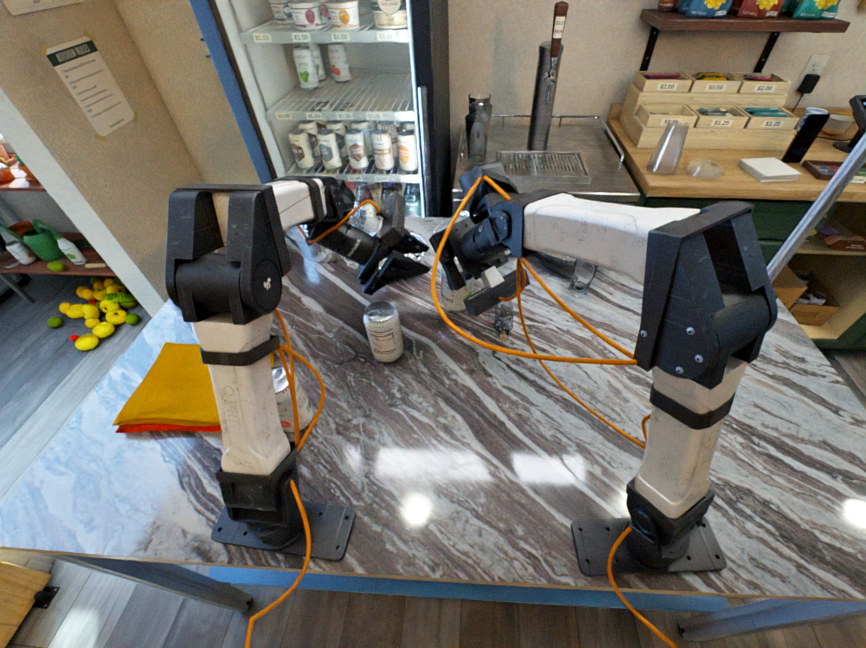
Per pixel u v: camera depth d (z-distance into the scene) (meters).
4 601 1.103
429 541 0.539
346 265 0.983
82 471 0.615
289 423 0.626
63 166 1.275
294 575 1.052
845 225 1.737
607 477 0.598
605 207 0.368
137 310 2.145
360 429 0.662
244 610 1.155
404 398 0.704
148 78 1.593
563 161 1.362
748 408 0.678
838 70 1.432
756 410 0.675
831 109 1.514
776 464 0.606
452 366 0.753
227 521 0.551
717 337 0.284
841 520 0.547
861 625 1.132
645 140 1.377
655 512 0.426
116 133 1.462
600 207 0.371
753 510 0.559
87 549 0.536
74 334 2.023
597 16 1.369
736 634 0.933
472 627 1.152
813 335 1.756
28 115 1.165
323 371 0.749
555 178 1.242
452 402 0.696
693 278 0.275
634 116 1.431
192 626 1.160
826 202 0.711
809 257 1.924
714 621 0.982
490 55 1.479
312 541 0.532
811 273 1.875
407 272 0.684
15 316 2.128
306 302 0.888
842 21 1.154
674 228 0.279
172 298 0.378
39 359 1.907
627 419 0.667
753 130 1.327
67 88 1.274
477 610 1.181
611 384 0.718
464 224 0.635
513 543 0.536
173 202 0.370
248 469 0.444
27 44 1.150
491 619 1.165
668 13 1.262
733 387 0.336
